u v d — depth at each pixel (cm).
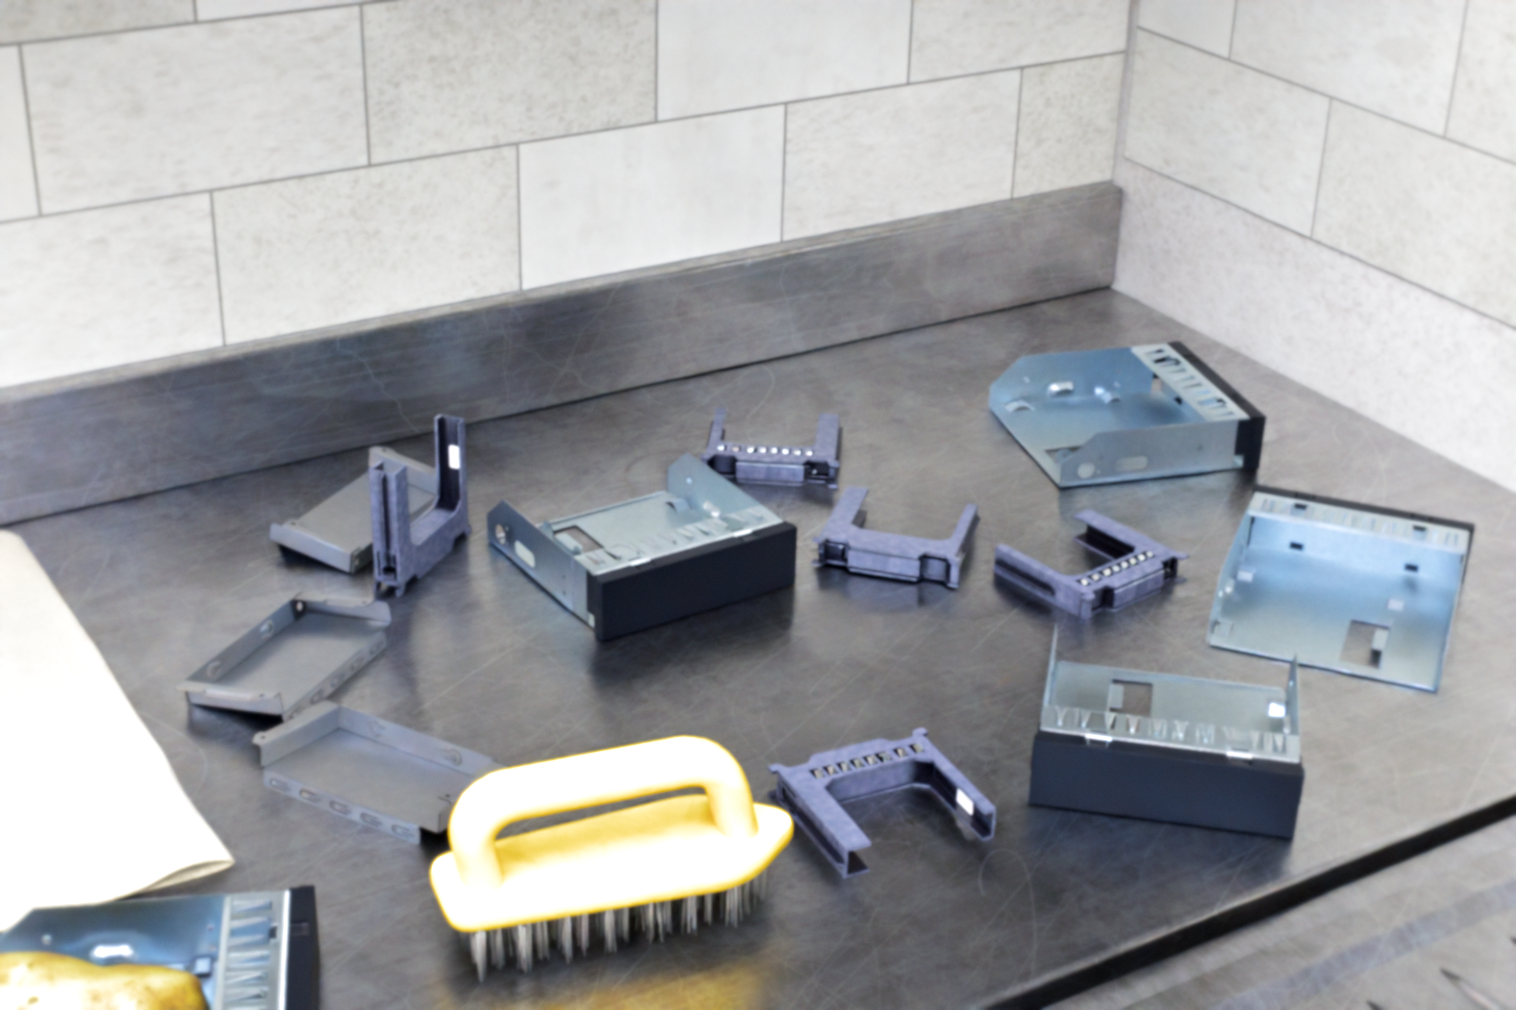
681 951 96.7
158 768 107.0
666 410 147.6
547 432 144.0
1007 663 119.4
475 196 139.8
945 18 153.5
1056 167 164.4
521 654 118.9
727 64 145.7
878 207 157.1
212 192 130.5
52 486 131.0
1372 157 145.0
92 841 102.2
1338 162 147.7
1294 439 146.1
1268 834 105.6
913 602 125.1
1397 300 146.1
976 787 108.7
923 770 108.6
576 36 139.0
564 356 146.4
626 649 119.6
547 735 111.8
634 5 140.3
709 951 96.8
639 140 144.5
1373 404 150.0
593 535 131.1
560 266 145.2
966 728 113.5
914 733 109.9
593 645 119.9
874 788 107.7
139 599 123.1
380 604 119.6
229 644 116.3
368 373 139.1
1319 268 151.6
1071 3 158.8
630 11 140.3
